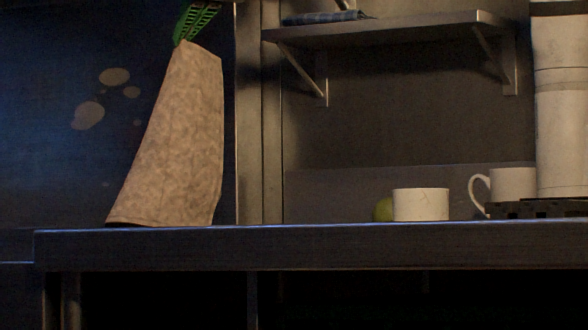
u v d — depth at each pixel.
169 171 2.278
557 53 2.106
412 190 2.342
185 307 2.520
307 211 2.762
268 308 2.738
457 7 2.660
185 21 2.276
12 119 3.016
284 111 2.819
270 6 2.842
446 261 1.880
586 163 2.092
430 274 2.544
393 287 2.698
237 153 2.765
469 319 1.964
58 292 2.247
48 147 2.970
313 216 2.755
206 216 2.316
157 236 2.088
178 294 2.504
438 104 2.670
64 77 2.958
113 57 2.904
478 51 2.637
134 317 2.401
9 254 2.312
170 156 2.281
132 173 2.280
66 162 2.948
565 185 2.094
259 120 2.832
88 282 2.307
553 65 2.108
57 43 2.970
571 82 2.099
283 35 2.628
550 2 2.106
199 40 2.812
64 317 2.216
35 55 2.995
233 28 2.777
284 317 2.096
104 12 2.918
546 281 2.561
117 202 2.268
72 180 2.939
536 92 2.135
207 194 2.308
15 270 2.247
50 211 2.962
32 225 2.982
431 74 2.678
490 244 1.853
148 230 2.096
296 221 2.772
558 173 2.098
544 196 2.113
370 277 2.720
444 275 2.651
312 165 2.786
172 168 2.280
